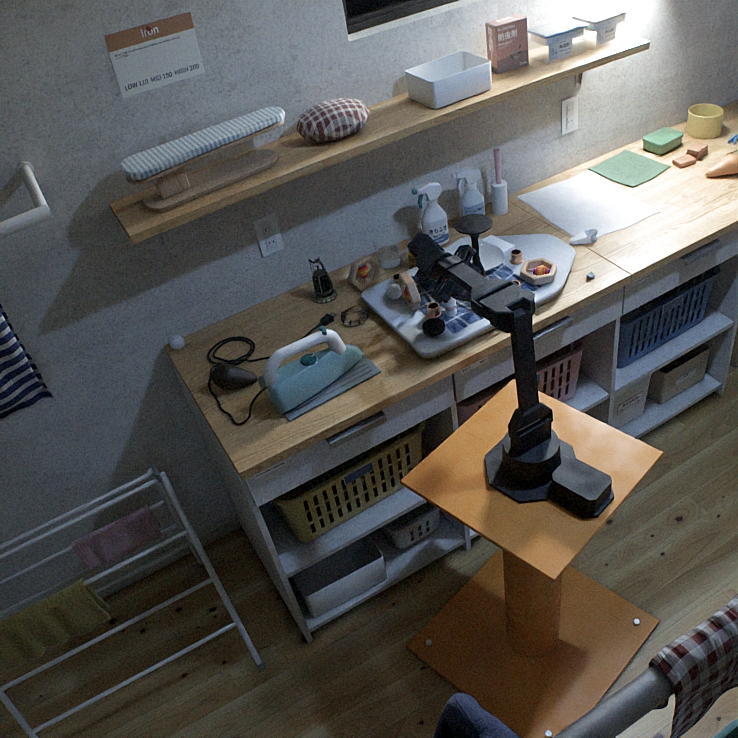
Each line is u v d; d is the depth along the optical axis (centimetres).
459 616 231.4
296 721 214.6
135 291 203.2
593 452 173.4
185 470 245.6
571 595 230.8
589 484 160.0
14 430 206.4
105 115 174.7
